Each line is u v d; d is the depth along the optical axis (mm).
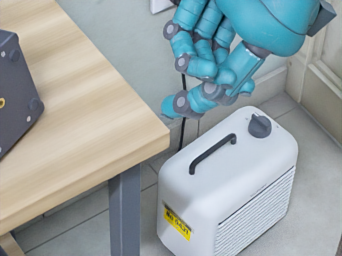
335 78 1829
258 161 1582
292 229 1767
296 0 772
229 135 1576
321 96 1870
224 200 1542
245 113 1642
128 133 945
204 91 817
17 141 936
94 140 939
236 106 1896
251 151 1591
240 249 1694
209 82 815
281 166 1604
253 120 1610
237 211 1583
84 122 953
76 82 984
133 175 1009
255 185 1577
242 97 1886
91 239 1745
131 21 1556
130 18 1549
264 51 794
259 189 1593
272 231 1763
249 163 1577
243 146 1597
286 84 1953
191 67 790
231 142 1596
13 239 1554
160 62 1676
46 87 979
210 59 817
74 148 933
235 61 800
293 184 1828
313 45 1832
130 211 1054
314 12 810
